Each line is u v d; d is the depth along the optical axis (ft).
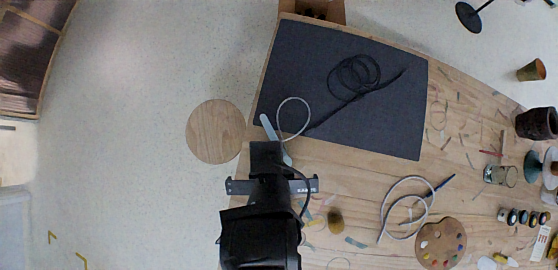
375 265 1.764
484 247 1.763
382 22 4.580
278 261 0.488
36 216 4.060
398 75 1.900
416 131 1.859
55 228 4.057
